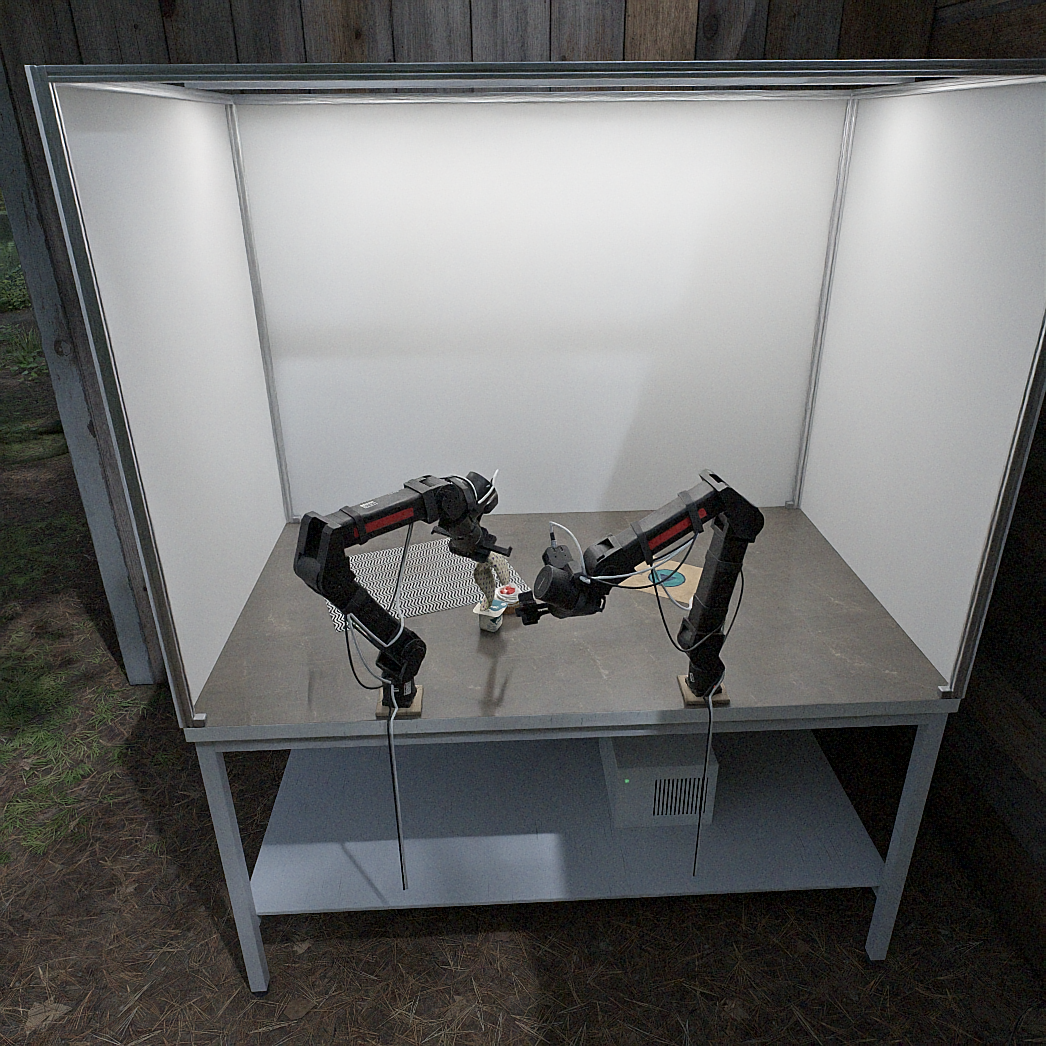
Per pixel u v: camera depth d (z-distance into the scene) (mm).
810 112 1960
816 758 2214
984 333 1473
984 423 1481
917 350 1705
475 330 2139
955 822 2219
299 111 1907
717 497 1402
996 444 1448
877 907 1864
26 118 2161
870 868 1883
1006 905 2007
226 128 1886
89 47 2102
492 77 1099
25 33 2081
